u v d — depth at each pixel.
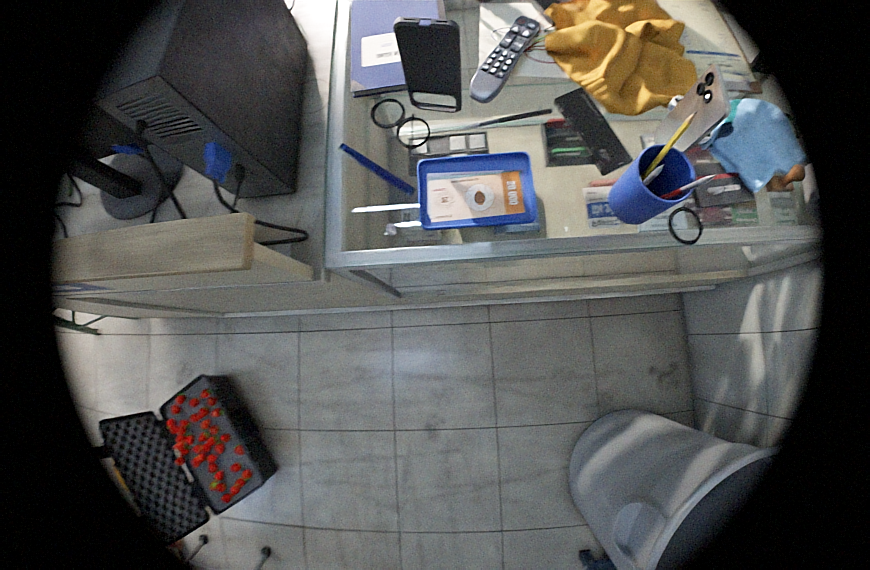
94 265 0.350
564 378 1.285
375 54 0.547
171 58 0.266
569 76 0.521
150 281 0.444
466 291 0.960
